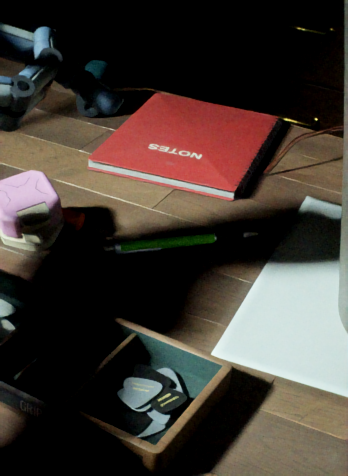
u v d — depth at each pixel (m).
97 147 0.871
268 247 0.724
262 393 0.557
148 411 0.517
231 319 0.628
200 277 0.674
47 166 0.823
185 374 0.559
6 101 0.520
